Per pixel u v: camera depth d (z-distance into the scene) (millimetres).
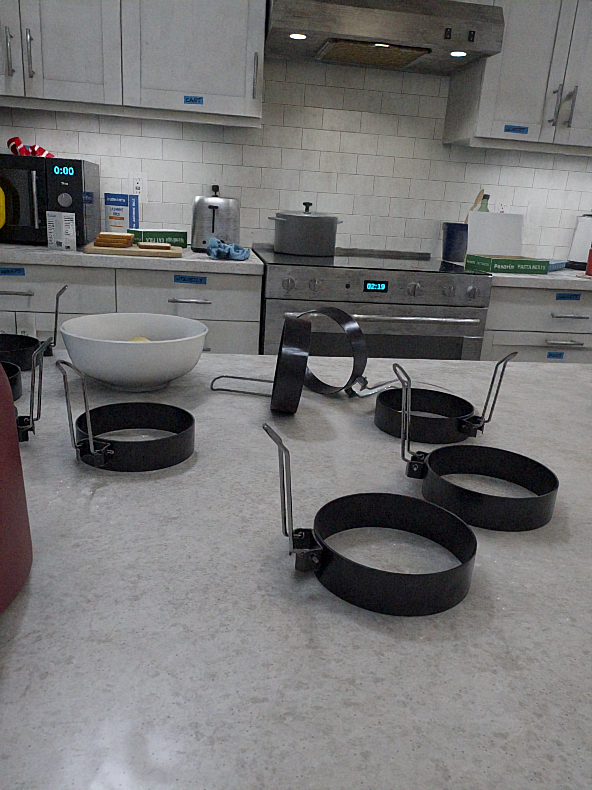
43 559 338
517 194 2642
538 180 2636
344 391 652
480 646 293
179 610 304
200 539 368
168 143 2383
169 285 1960
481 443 551
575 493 463
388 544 376
